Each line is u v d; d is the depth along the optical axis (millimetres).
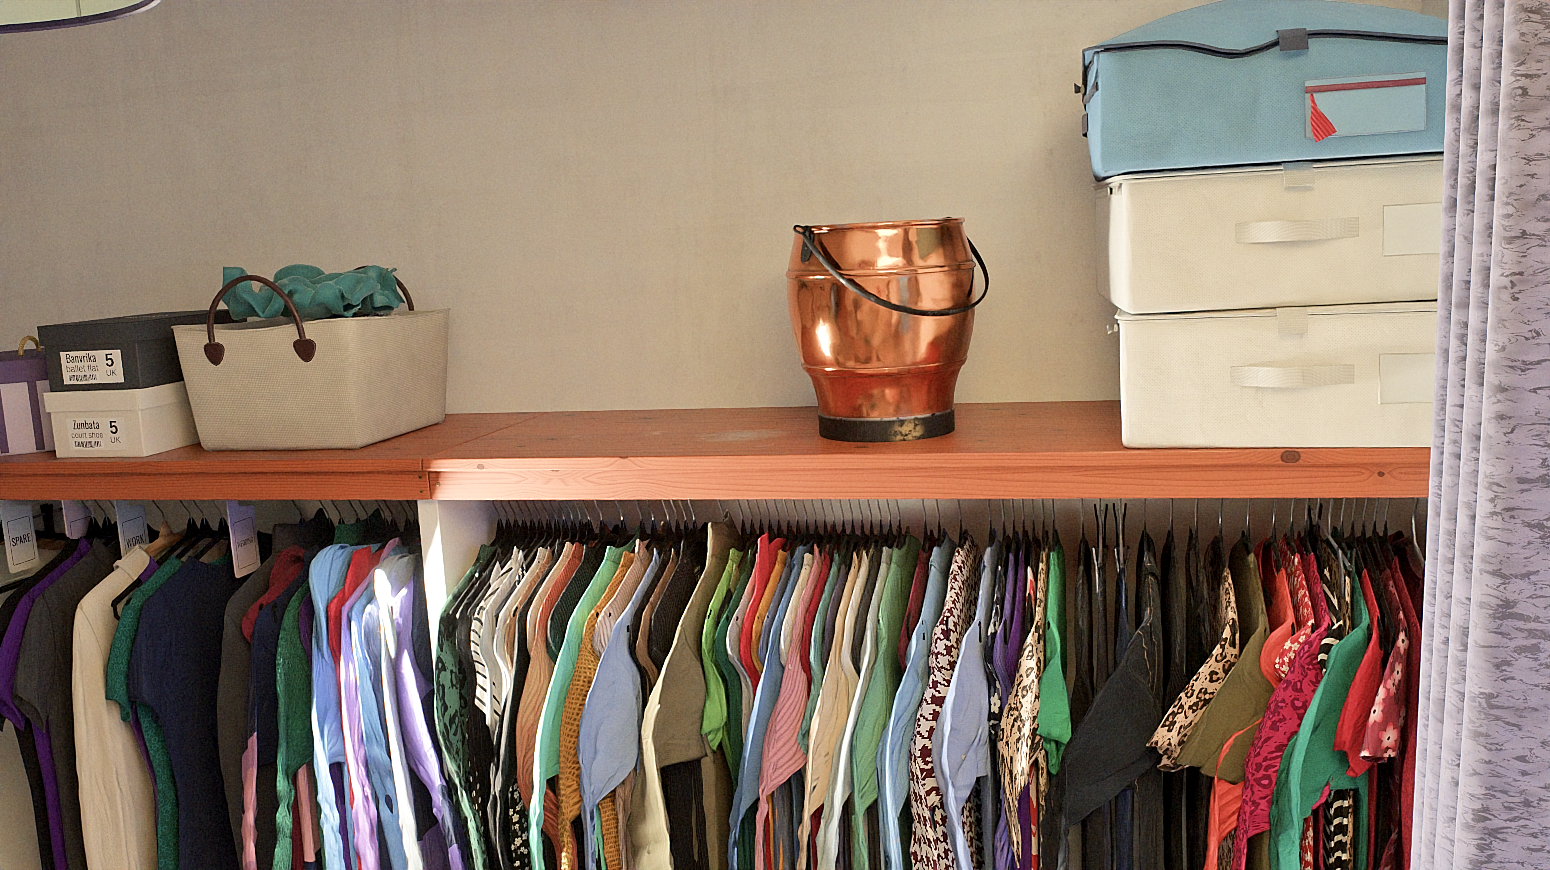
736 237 2368
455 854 2049
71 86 2667
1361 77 1560
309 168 2560
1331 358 1678
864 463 1859
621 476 1975
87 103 2664
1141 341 1747
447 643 2043
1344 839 1753
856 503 2390
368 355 2154
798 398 2386
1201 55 1610
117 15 836
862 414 1948
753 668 1937
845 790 1909
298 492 2121
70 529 2427
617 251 2428
